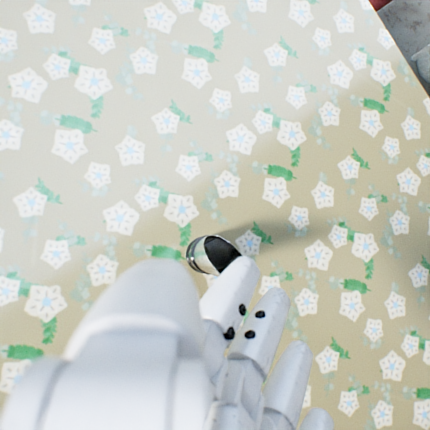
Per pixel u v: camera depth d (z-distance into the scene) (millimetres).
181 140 262
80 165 244
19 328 226
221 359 111
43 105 242
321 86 294
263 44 285
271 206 274
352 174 294
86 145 246
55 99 244
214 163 267
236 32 281
